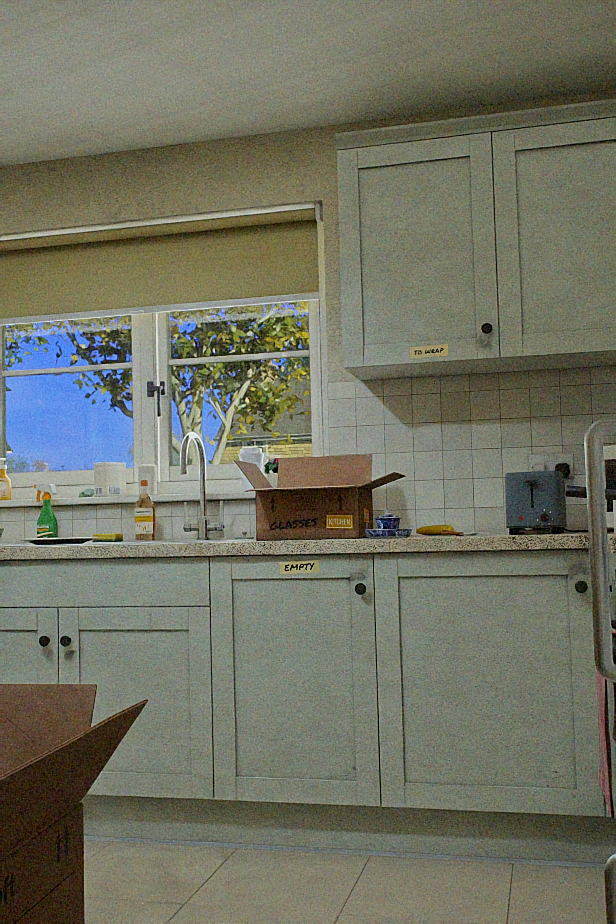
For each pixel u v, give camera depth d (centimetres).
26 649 312.1
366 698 284.5
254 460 358.7
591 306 303.4
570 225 306.3
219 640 296.1
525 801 272.4
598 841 272.0
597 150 305.6
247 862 283.4
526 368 332.7
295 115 350.4
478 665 278.2
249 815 296.1
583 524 329.7
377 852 286.0
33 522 378.5
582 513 330.0
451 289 314.1
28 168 388.5
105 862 286.6
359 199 323.0
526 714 274.4
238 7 276.7
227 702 294.5
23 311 392.0
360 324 319.8
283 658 291.9
